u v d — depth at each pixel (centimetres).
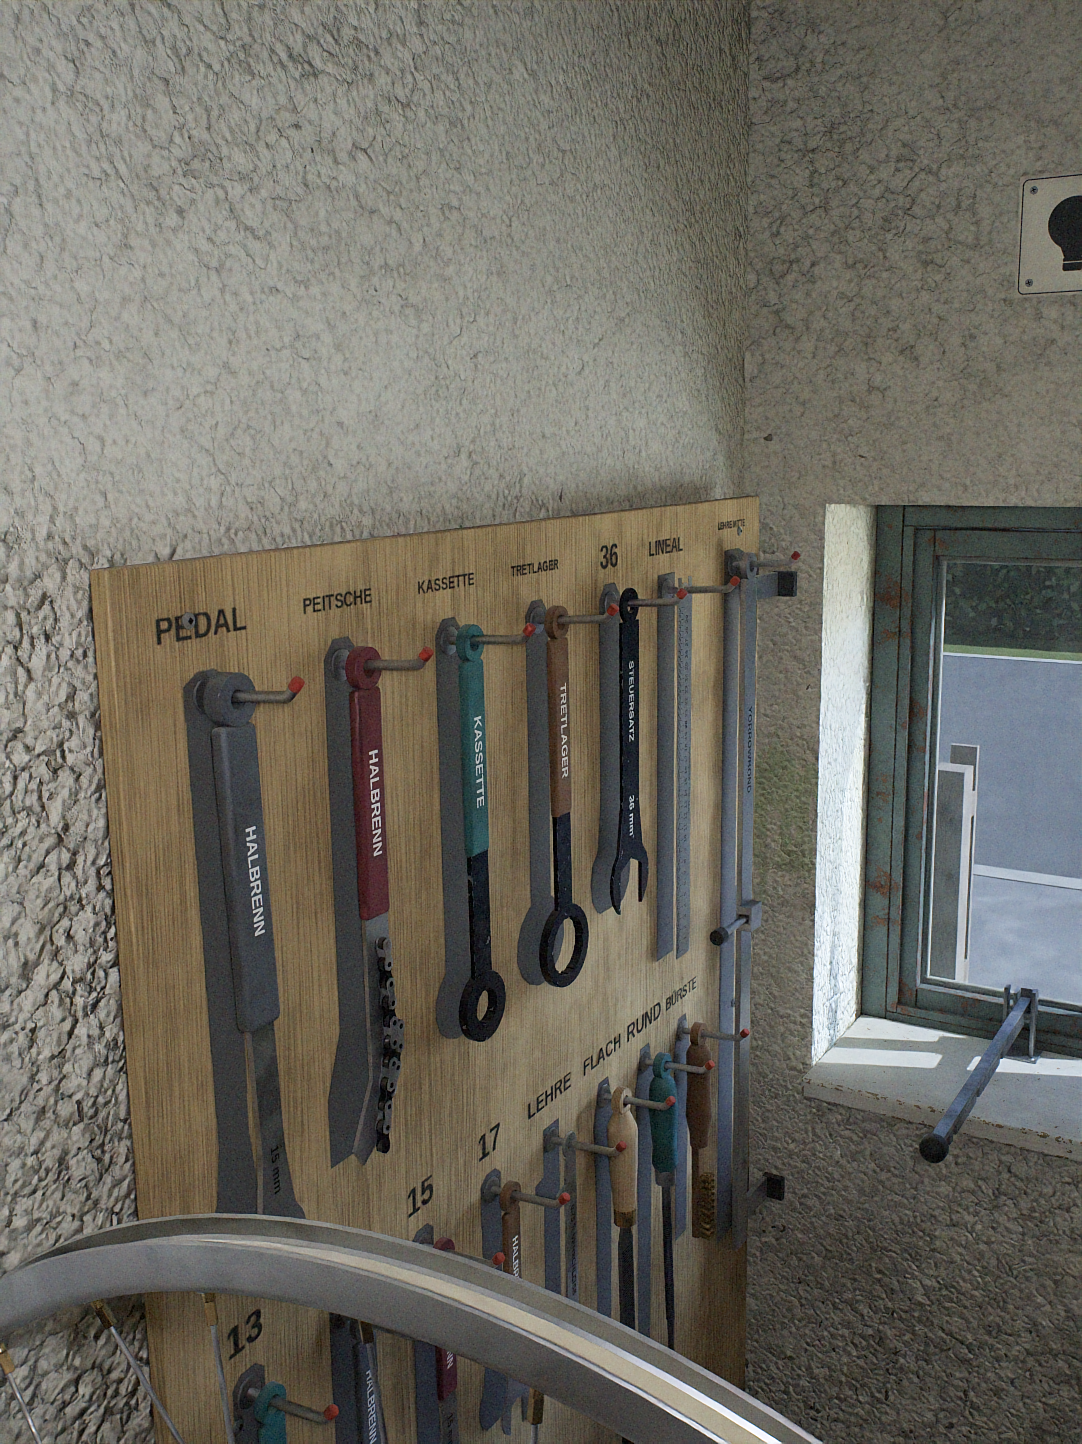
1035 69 119.9
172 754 71.5
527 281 103.0
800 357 134.7
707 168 126.8
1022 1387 141.3
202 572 72.2
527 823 102.2
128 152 70.7
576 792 108.1
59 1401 74.2
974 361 126.6
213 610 73.1
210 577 72.7
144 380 72.9
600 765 111.0
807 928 145.0
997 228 123.6
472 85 95.2
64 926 71.6
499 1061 101.9
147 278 72.5
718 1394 34.6
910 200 127.0
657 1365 35.4
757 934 147.8
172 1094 73.7
